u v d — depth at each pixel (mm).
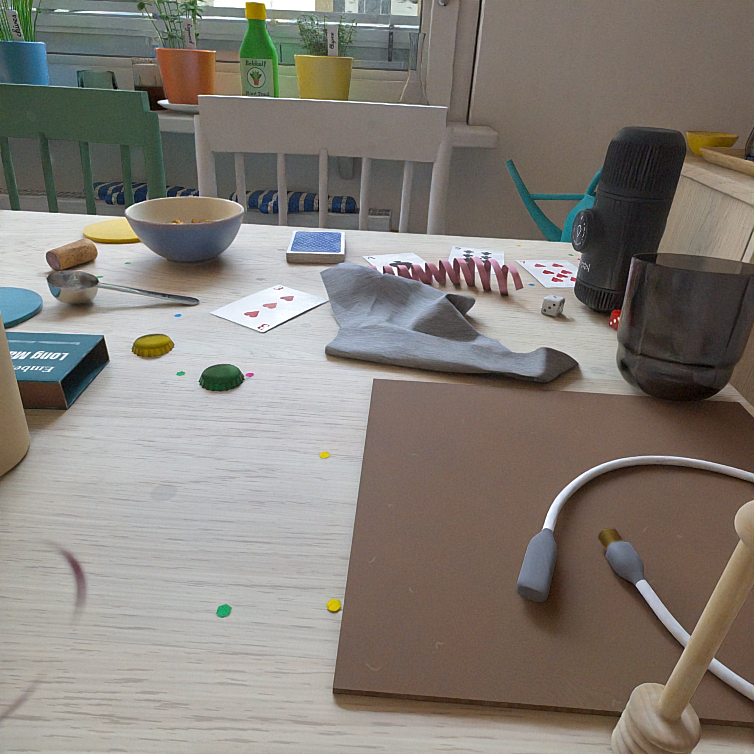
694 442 329
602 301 486
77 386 358
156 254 599
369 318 444
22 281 515
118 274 541
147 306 478
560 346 443
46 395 332
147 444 312
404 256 626
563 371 397
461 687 194
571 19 1001
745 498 287
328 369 395
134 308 473
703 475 302
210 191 860
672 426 343
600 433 333
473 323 475
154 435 319
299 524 263
